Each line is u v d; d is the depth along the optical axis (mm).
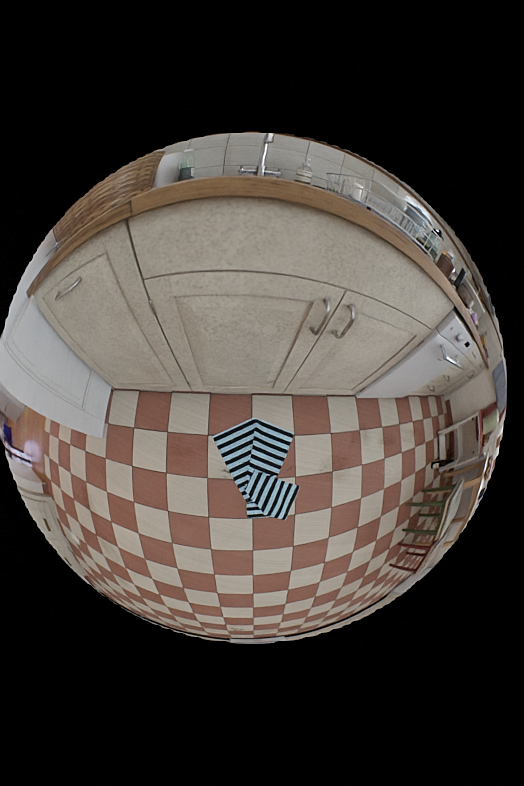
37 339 226
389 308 311
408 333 382
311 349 510
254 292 323
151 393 879
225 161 194
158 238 184
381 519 680
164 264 239
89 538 413
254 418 875
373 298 304
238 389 784
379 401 984
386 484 777
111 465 699
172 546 579
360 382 734
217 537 639
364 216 117
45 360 300
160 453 772
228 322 407
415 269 179
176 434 818
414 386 711
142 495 672
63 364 427
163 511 658
